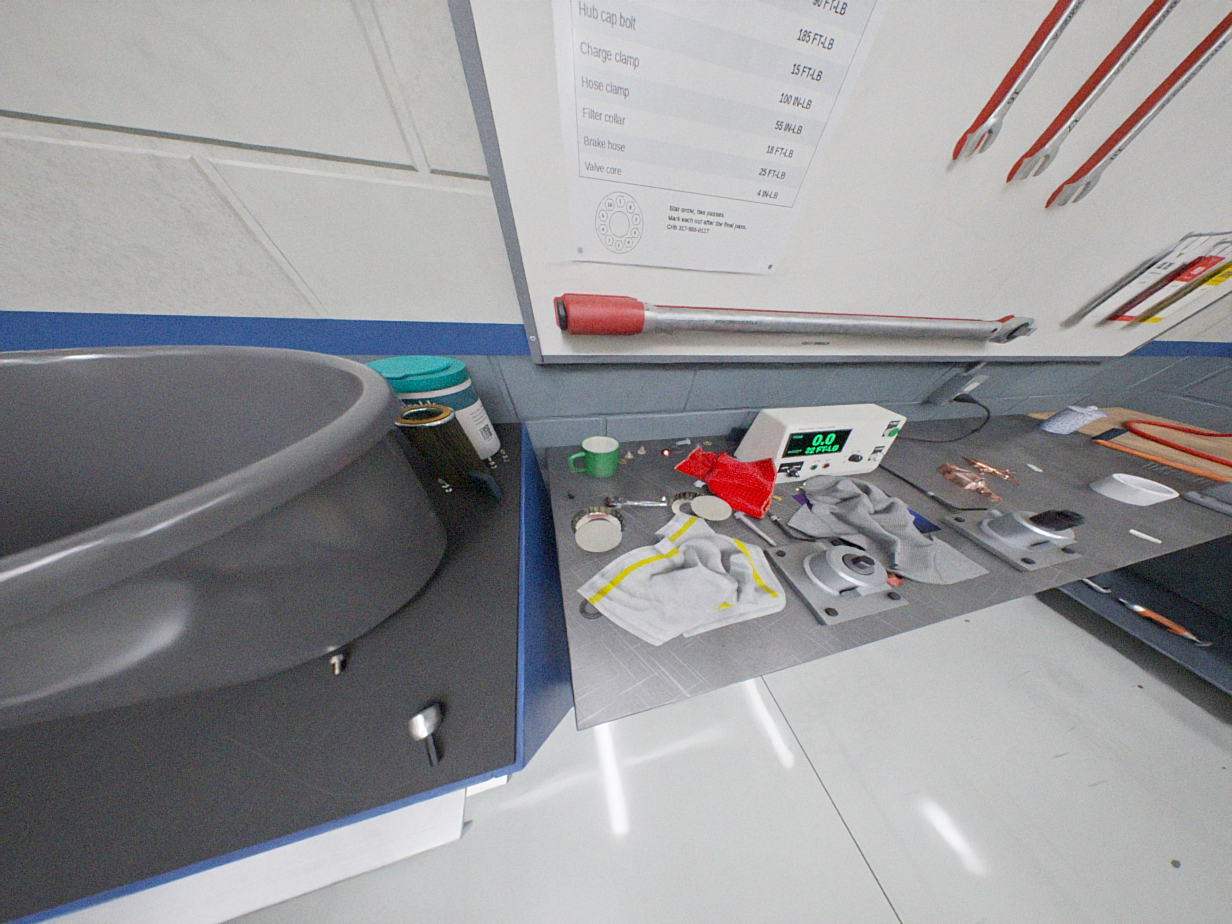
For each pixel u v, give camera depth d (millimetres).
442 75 253
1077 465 773
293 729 199
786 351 572
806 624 369
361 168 288
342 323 391
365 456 168
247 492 102
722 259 406
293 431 276
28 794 170
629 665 319
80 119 235
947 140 350
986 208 426
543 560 478
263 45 226
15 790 171
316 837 181
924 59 292
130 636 108
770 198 359
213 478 272
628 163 308
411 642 248
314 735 197
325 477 125
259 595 138
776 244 405
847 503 517
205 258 314
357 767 187
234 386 238
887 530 503
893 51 283
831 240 417
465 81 258
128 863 153
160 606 109
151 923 155
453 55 246
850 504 512
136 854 156
